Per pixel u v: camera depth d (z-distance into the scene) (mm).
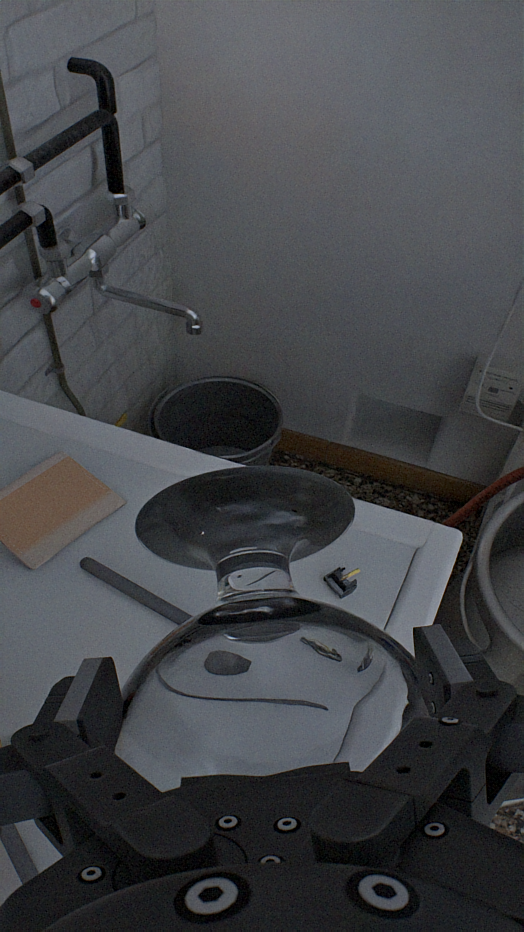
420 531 492
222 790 136
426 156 1044
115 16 926
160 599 440
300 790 134
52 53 849
